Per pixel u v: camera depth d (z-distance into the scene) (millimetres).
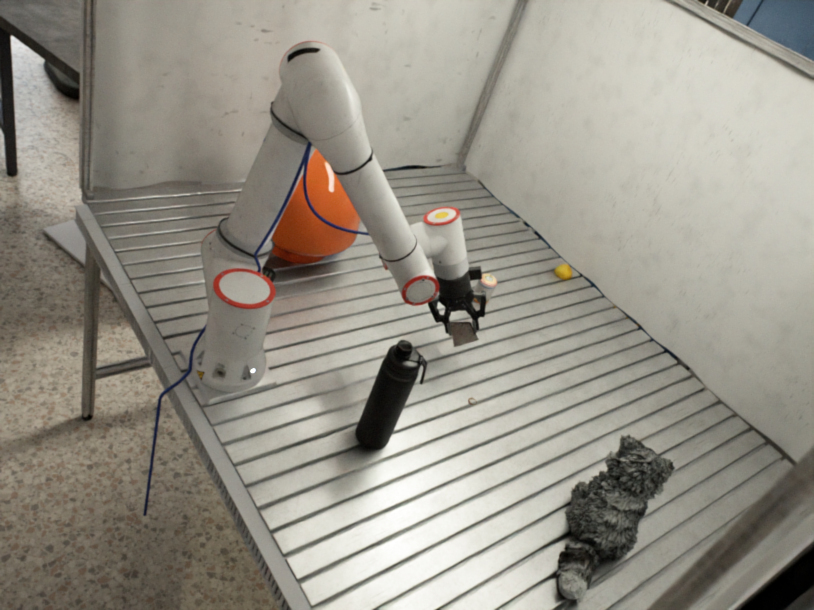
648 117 1946
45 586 1851
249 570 2048
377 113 2177
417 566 1245
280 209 1305
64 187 3146
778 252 1748
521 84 2285
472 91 2366
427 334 1752
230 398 1401
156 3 1586
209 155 1925
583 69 2092
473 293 1592
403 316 1778
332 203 1672
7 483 2031
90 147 1684
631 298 2095
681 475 1639
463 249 1516
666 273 1997
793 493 492
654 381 1894
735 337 1866
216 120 1864
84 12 1495
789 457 1935
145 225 1743
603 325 2046
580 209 2176
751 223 1784
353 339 1654
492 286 1884
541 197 2305
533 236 2313
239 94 1849
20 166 3165
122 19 1562
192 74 1745
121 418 2312
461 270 1531
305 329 1630
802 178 1677
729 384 1896
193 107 1807
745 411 1879
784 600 2583
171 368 1424
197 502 2163
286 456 1340
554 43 2151
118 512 2063
